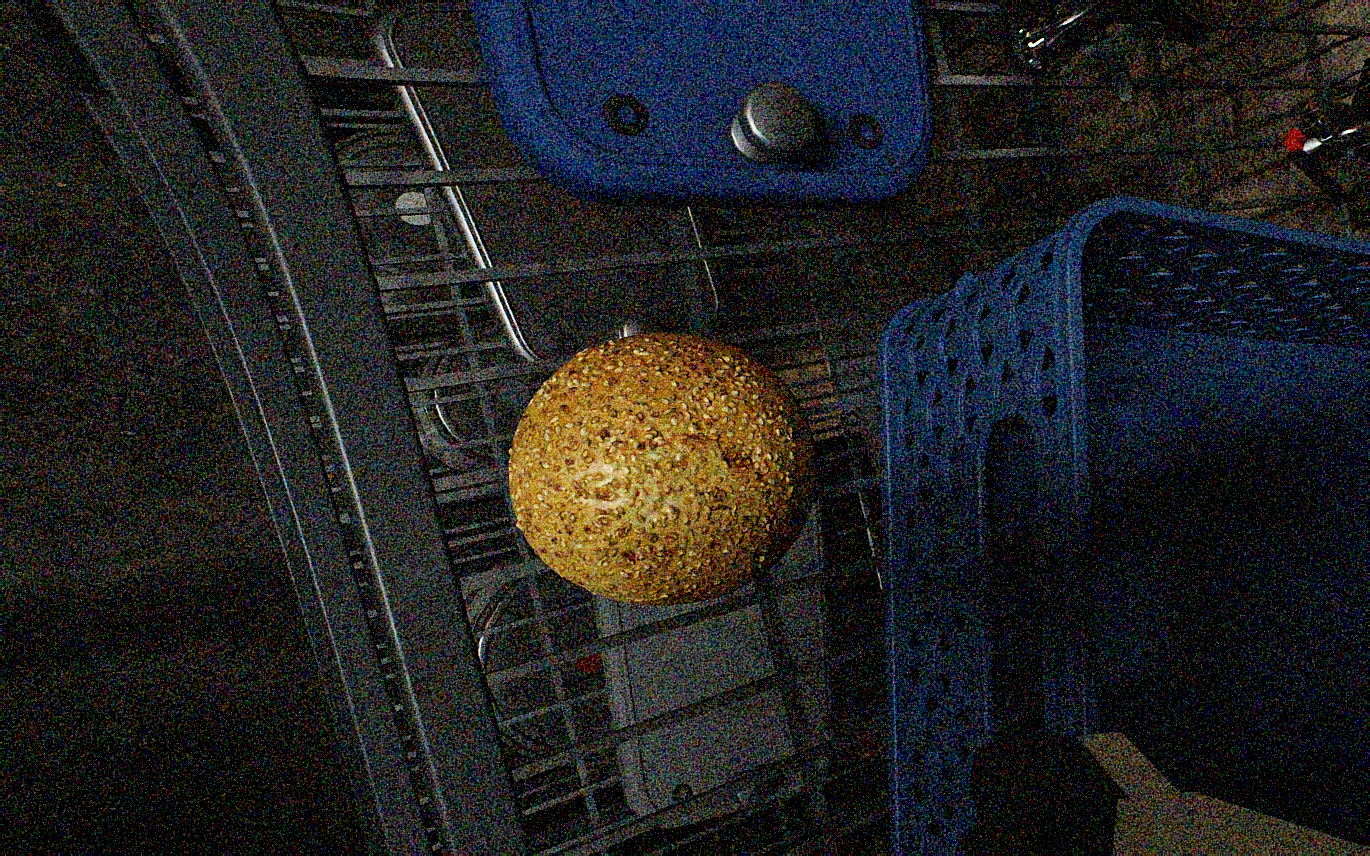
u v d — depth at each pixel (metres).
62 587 0.854
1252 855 0.085
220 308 0.521
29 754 0.847
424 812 0.962
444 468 0.871
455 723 0.264
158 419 0.881
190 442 0.889
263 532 0.908
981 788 0.103
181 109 0.522
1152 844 0.091
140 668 0.869
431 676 0.262
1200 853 0.088
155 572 0.875
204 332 0.793
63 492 0.856
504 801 0.270
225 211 0.525
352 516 0.261
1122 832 0.093
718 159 0.297
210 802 0.886
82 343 0.867
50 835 0.851
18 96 0.871
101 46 0.514
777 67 0.311
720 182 0.299
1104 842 0.094
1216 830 0.088
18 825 0.845
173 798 0.876
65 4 0.512
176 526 0.881
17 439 0.849
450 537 0.988
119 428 0.871
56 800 0.852
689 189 0.295
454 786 0.263
